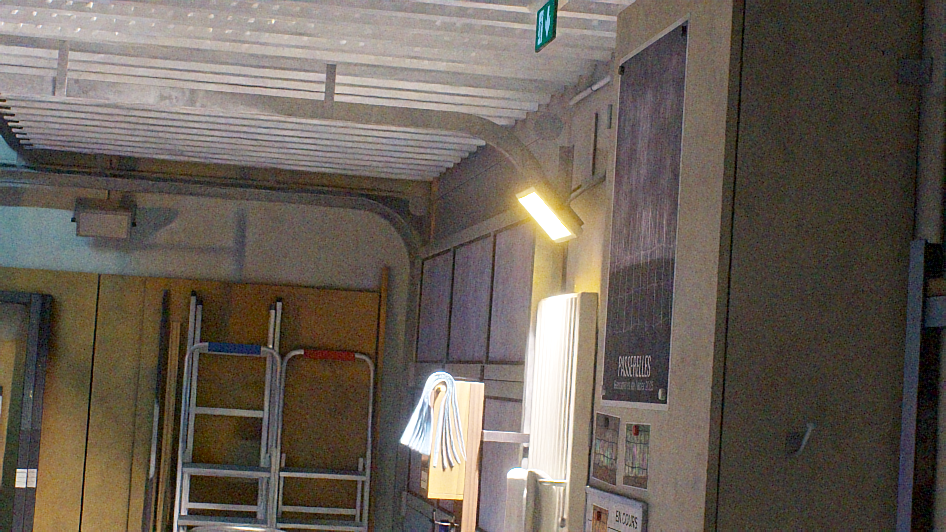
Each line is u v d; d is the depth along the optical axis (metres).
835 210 2.950
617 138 3.649
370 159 7.990
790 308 2.929
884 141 2.970
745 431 2.907
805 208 2.942
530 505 4.976
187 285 8.465
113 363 8.389
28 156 8.411
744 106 2.933
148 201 8.493
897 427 2.950
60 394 8.334
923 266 1.816
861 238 2.955
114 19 5.161
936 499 2.812
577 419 4.955
